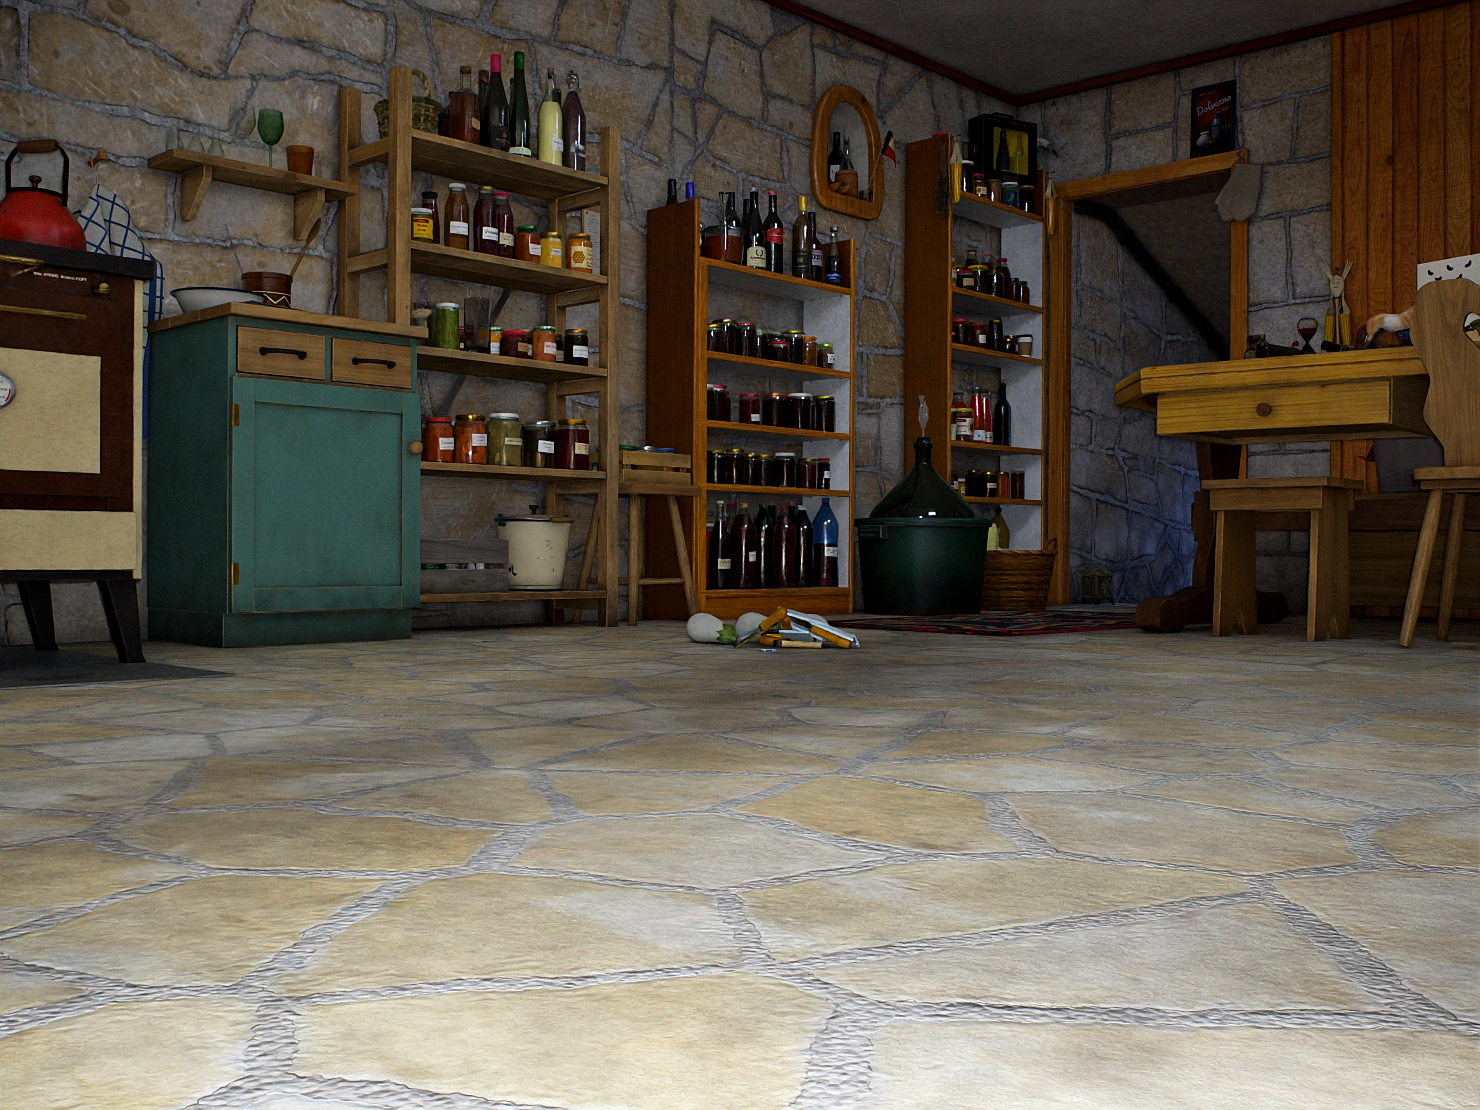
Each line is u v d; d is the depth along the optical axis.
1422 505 4.105
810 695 2.322
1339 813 1.287
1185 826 1.227
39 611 3.122
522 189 4.381
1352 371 3.663
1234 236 5.780
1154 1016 0.724
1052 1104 0.607
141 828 1.189
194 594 3.419
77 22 3.464
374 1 4.074
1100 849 1.130
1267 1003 0.742
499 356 4.033
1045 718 2.018
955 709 2.135
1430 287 3.473
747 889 0.996
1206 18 5.478
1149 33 5.648
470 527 4.341
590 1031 0.697
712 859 1.089
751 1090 0.622
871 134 5.698
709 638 3.583
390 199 3.800
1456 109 5.186
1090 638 3.899
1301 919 0.916
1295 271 5.630
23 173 3.379
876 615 5.219
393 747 1.685
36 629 3.121
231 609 3.293
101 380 2.735
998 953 0.836
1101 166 6.217
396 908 0.932
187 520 3.443
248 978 0.778
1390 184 5.351
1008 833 1.197
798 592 5.064
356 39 4.031
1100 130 6.218
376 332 3.557
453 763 1.565
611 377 4.335
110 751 1.633
